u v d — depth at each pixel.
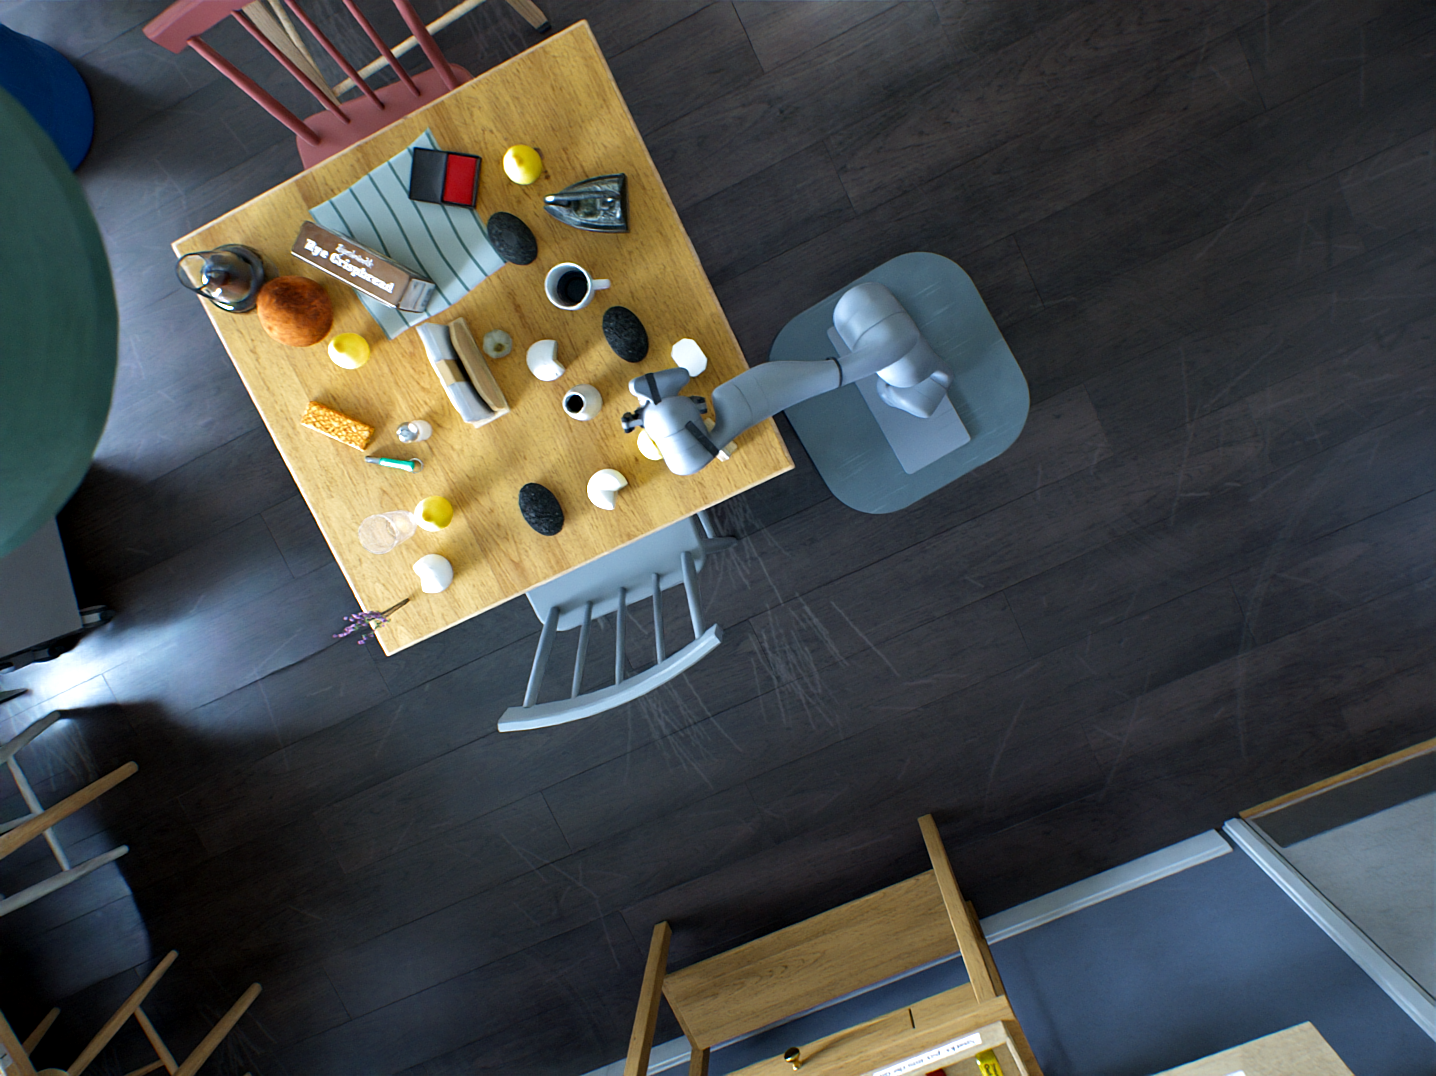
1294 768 2.415
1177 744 2.428
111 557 2.565
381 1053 2.729
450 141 1.618
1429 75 2.158
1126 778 2.451
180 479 2.519
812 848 2.542
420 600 1.743
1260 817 2.411
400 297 1.539
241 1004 2.629
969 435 2.059
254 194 2.393
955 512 2.383
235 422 2.484
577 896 2.612
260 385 1.705
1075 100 2.220
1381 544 2.318
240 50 2.343
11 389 0.478
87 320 0.497
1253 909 2.153
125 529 2.551
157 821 2.672
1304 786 2.420
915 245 2.295
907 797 2.502
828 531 2.413
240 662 2.583
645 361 1.649
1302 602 2.352
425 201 1.626
